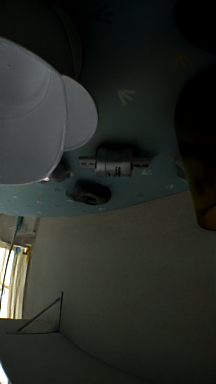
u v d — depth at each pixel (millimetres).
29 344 173
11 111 87
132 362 136
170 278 185
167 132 114
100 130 121
